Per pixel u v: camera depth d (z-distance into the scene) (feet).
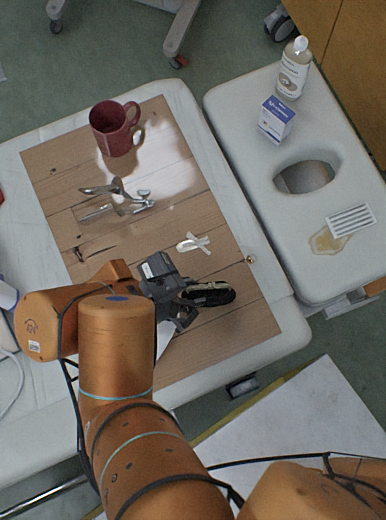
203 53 6.529
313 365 3.563
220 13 6.669
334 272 3.454
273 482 1.058
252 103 3.763
